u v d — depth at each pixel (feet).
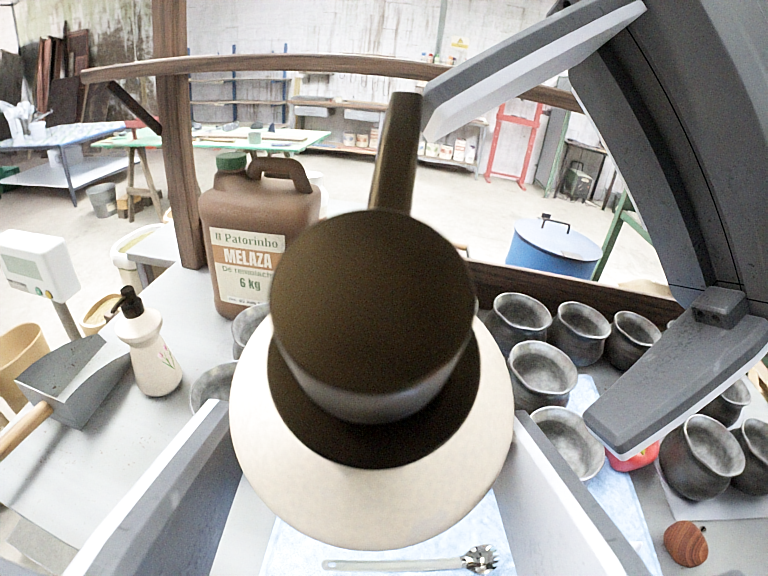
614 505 1.207
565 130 13.469
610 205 15.969
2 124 15.888
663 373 0.277
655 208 0.318
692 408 0.242
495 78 0.206
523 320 2.153
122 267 3.875
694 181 0.265
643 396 0.273
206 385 1.334
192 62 1.219
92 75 1.270
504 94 0.244
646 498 1.233
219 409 0.263
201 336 1.893
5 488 0.938
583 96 0.320
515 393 1.504
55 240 2.073
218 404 0.271
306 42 15.055
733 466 1.090
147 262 2.961
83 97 16.735
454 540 1.110
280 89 16.525
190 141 2.026
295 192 1.728
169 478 0.175
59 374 1.406
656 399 0.259
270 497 0.213
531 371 1.779
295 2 13.977
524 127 15.814
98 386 1.336
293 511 0.206
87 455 1.169
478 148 16.579
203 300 2.168
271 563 0.982
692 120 0.215
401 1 13.469
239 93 16.837
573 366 1.548
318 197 1.817
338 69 1.190
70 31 15.132
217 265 1.808
